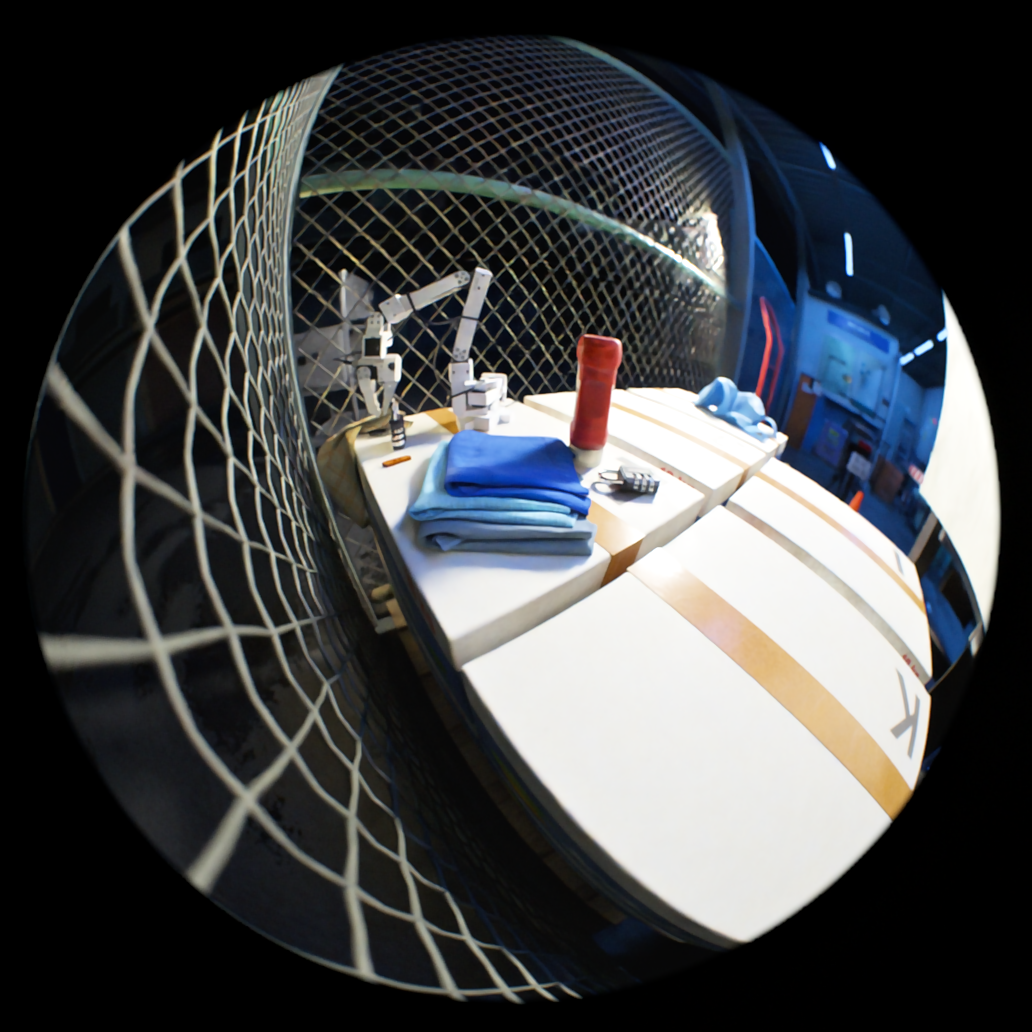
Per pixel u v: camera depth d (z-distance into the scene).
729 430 0.619
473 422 0.475
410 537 0.263
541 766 0.120
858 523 0.312
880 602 0.167
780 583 0.217
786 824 0.051
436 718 0.649
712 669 0.159
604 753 0.124
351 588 0.601
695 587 0.220
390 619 0.890
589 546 0.246
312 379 1.438
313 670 0.161
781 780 0.080
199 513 0.075
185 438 0.072
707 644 0.176
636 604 0.209
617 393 0.781
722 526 0.290
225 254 0.074
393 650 0.801
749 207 0.655
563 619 0.199
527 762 0.123
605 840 0.082
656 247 0.658
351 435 0.458
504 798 0.421
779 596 0.204
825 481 2.067
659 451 0.448
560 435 0.473
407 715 0.504
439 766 0.494
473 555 0.248
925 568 0.255
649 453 0.441
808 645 0.157
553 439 0.392
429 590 0.216
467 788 0.504
